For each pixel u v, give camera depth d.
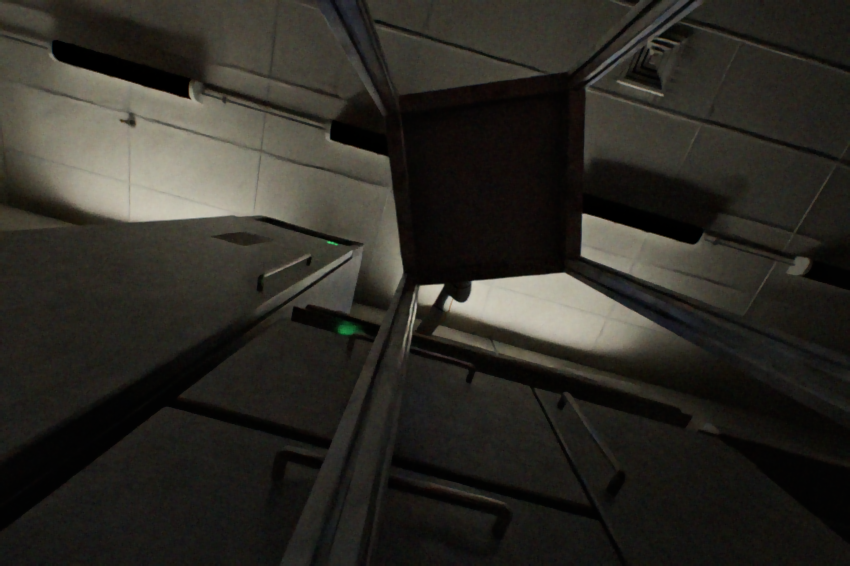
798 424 2.925
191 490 0.317
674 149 2.351
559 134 0.641
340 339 0.690
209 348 0.572
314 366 0.570
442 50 2.252
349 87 2.350
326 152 2.486
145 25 2.308
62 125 2.534
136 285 0.657
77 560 0.246
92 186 2.659
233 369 0.504
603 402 0.813
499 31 2.203
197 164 2.563
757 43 2.142
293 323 0.700
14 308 0.490
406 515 0.353
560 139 0.644
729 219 2.466
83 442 0.376
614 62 0.473
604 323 2.757
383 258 2.700
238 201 2.629
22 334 0.443
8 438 0.310
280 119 2.437
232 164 2.549
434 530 0.346
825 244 2.480
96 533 0.265
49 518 0.266
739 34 2.136
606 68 0.494
